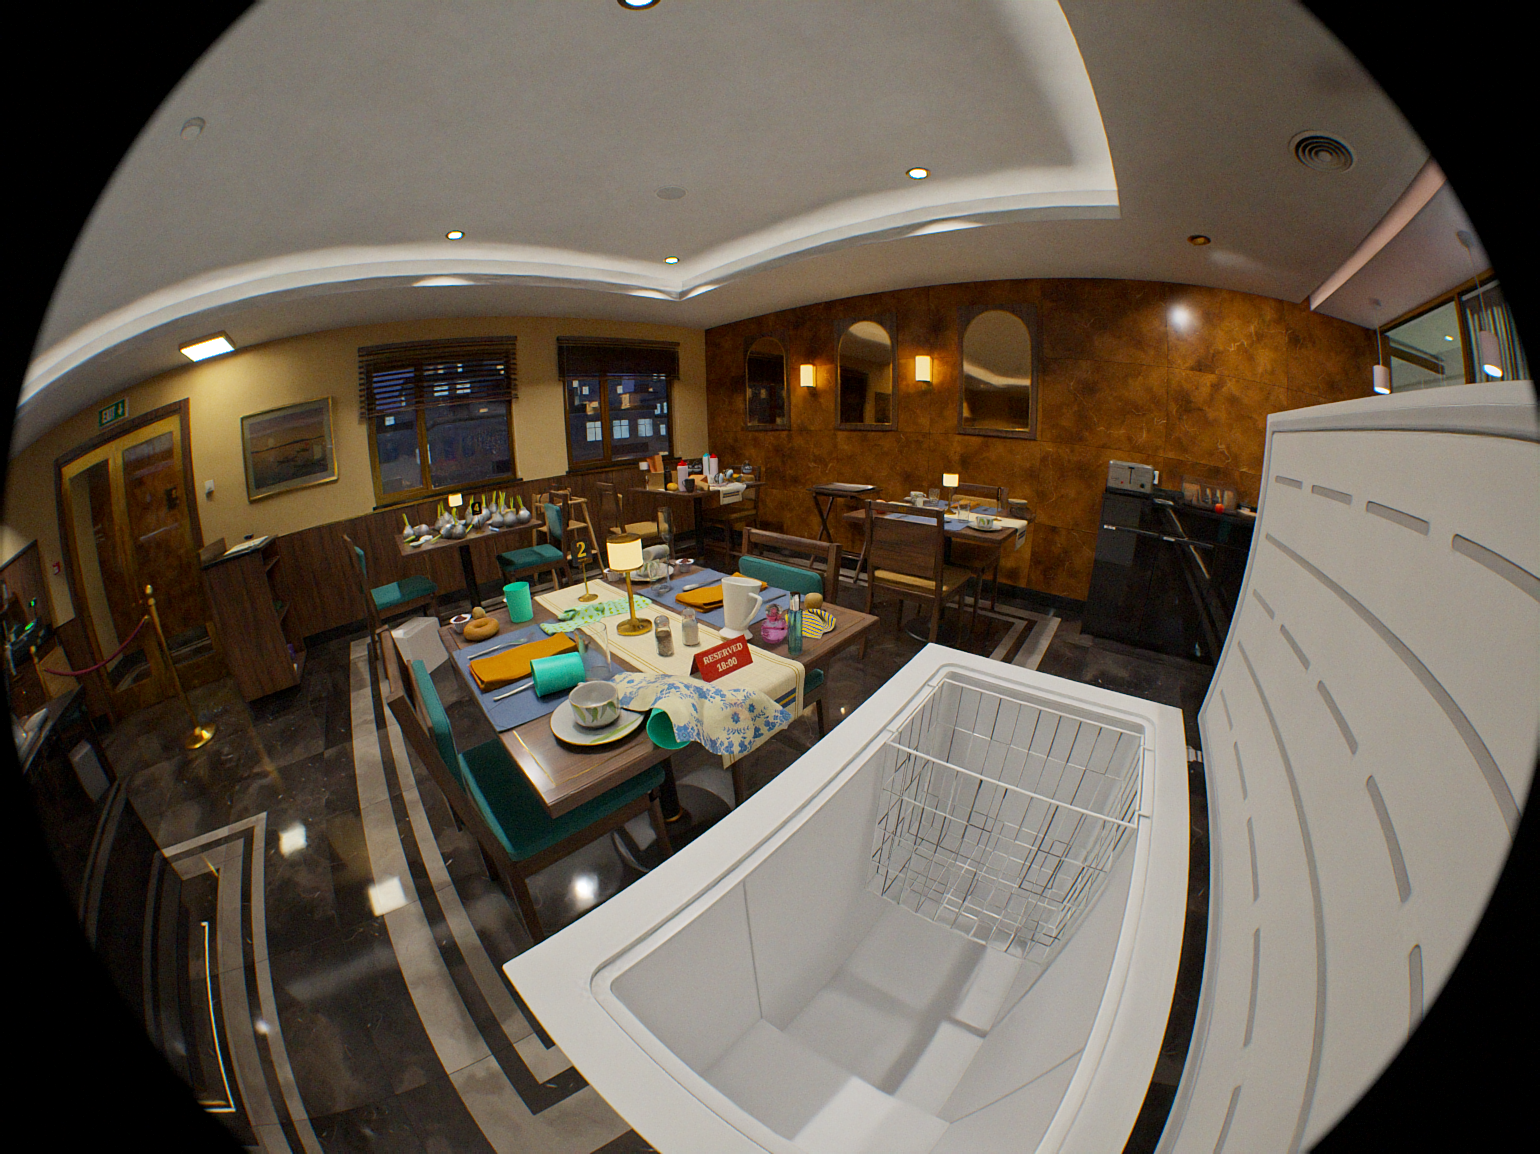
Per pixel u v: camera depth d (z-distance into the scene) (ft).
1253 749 1.095
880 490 12.297
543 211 6.345
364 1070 1.166
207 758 3.586
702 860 1.464
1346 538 0.681
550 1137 1.323
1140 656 7.625
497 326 10.404
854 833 2.170
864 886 2.505
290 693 5.998
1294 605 1.021
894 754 2.337
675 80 3.400
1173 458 7.552
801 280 10.308
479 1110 1.340
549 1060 1.973
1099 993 0.844
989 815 2.809
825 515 13.329
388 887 3.117
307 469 7.407
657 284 11.436
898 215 7.479
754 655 3.322
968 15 1.986
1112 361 7.884
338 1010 1.567
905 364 11.308
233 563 4.771
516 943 2.973
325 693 6.352
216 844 2.340
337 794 4.127
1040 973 1.788
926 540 7.013
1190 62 1.039
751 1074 1.588
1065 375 8.719
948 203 6.749
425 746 2.036
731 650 3.122
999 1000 2.319
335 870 3.030
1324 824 0.489
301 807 3.669
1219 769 1.369
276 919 2.039
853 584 12.212
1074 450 9.089
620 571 3.487
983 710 2.686
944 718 2.882
